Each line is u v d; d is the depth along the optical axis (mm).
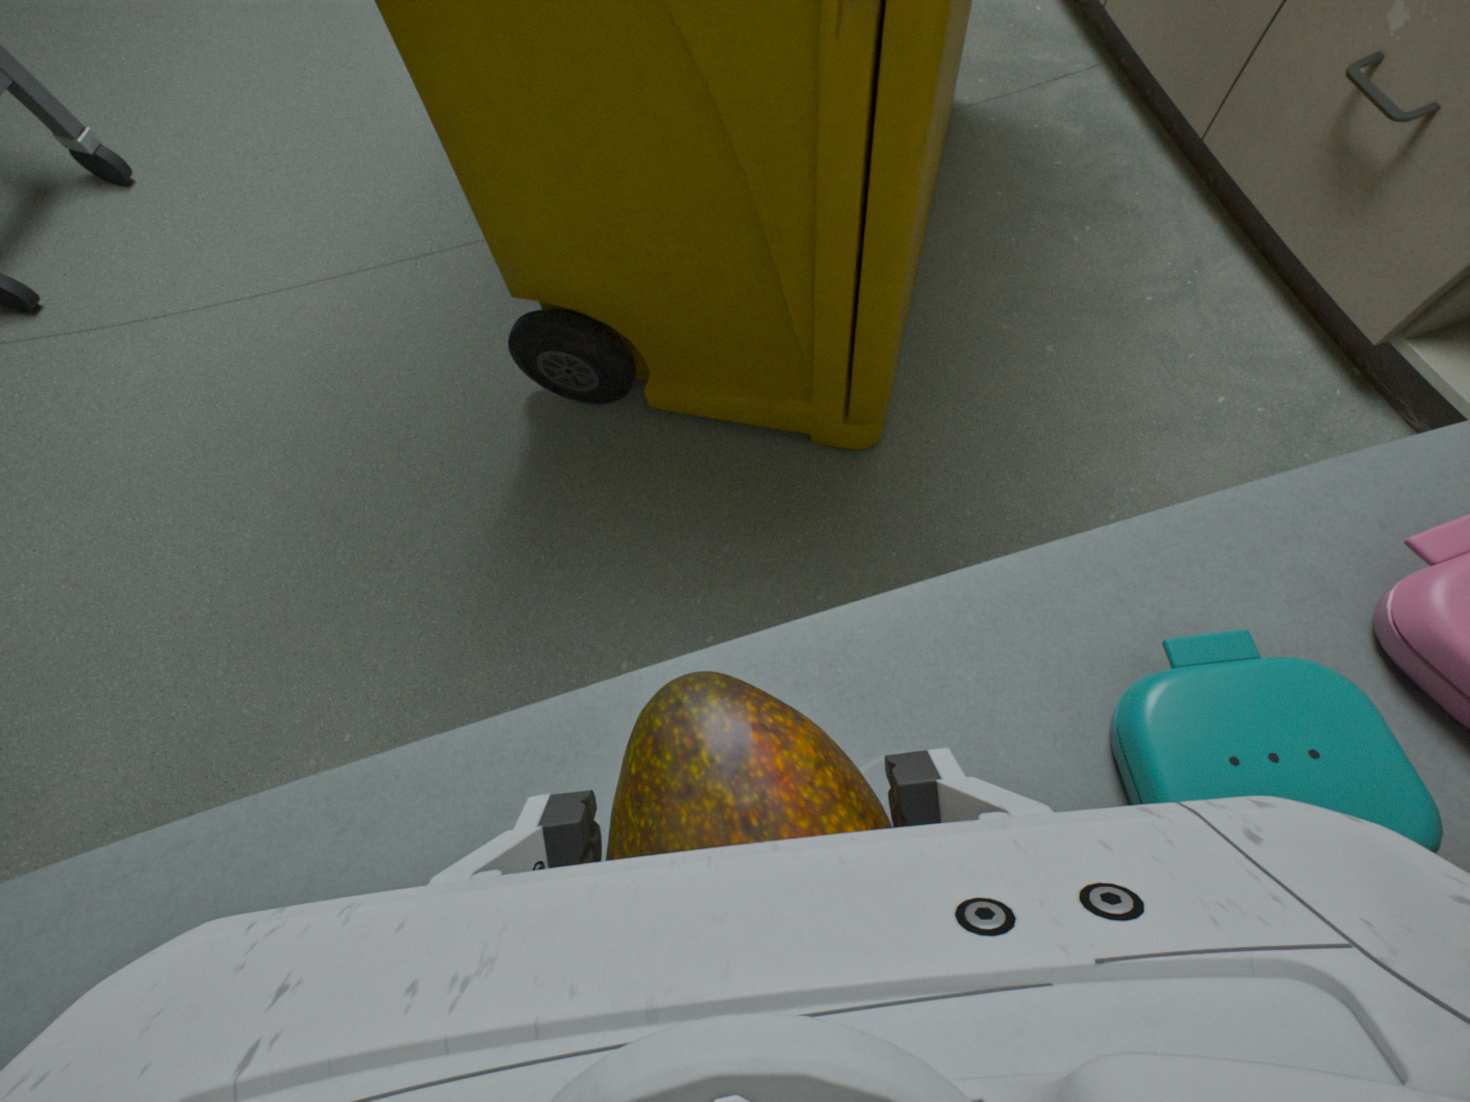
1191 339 1437
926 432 1391
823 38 784
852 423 1313
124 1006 137
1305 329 1431
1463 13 1128
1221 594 353
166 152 1754
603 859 322
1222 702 305
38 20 1894
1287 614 348
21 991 320
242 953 143
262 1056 121
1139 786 304
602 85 924
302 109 1797
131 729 1255
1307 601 350
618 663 1252
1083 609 354
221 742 1238
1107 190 1586
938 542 1306
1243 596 352
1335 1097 87
